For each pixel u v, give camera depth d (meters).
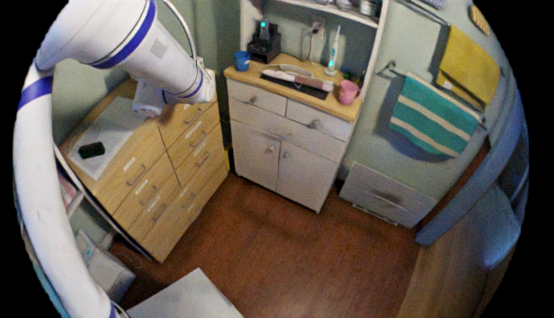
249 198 1.829
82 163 0.821
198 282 0.642
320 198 1.581
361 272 1.510
